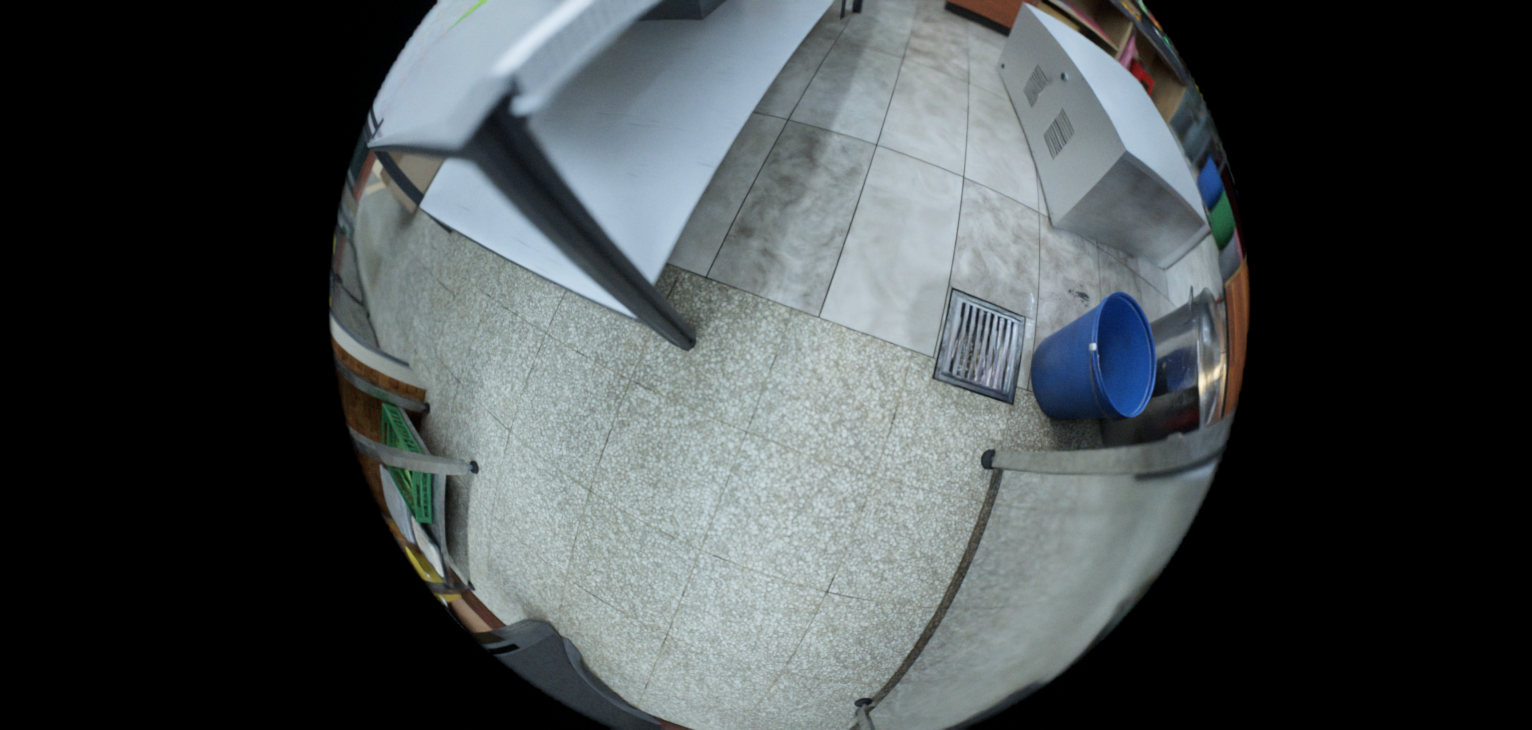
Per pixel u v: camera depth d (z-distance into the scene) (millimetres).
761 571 651
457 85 140
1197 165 1260
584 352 817
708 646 562
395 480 376
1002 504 576
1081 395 589
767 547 672
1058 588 279
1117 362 667
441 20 329
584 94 833
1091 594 195
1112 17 819
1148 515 186
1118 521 246
